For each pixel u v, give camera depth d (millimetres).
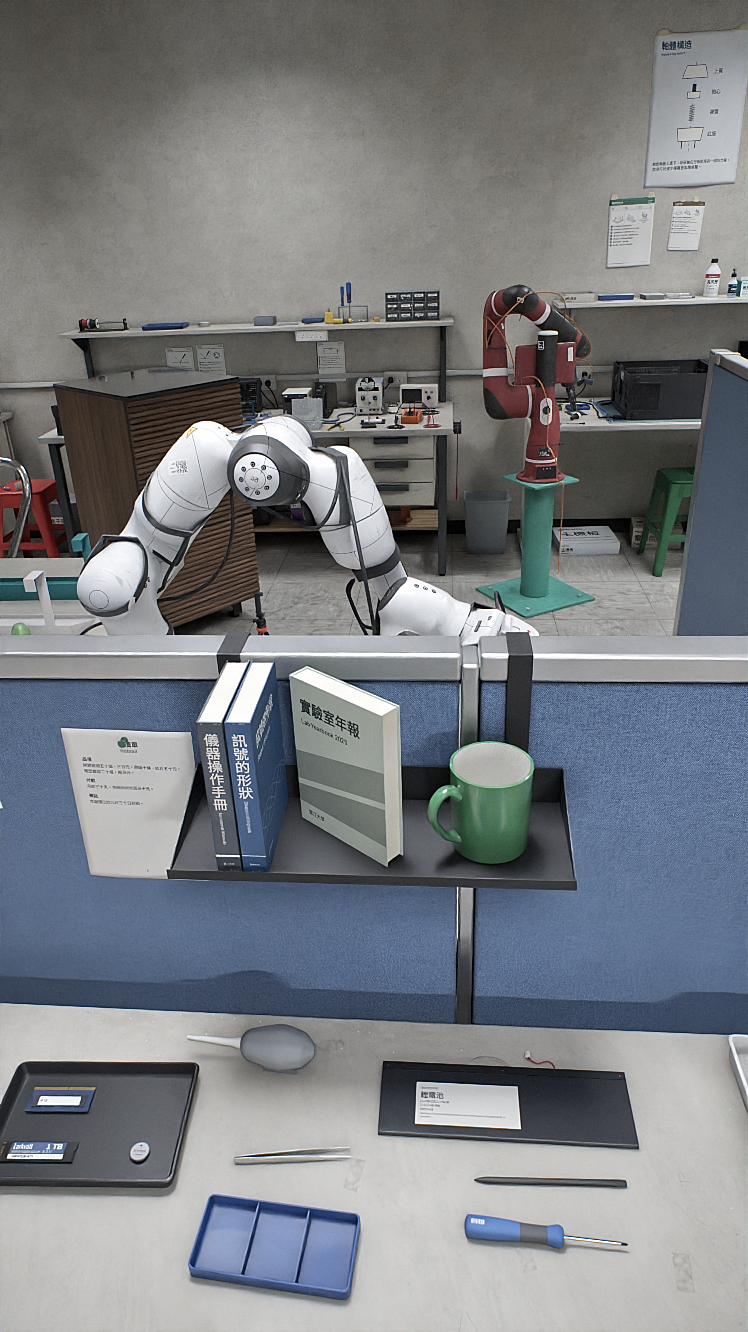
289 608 4064
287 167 4174
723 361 2592
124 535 1458
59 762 984
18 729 968
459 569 4430
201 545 3611
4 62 4075
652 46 3832
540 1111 916
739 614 2449
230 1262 798
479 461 4739
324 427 4119
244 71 4009
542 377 3607
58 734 966
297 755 902
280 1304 766
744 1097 915
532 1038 1006
